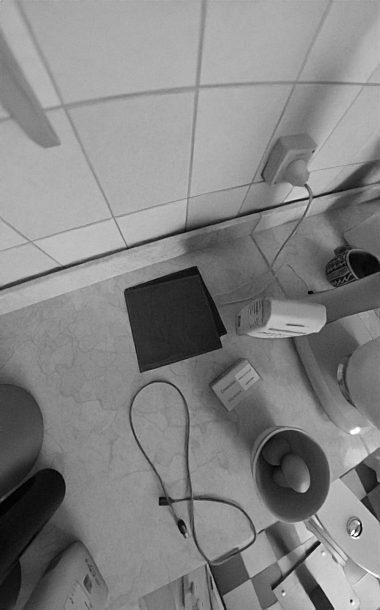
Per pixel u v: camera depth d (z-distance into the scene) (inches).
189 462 12.51
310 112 9.31
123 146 7.84
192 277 16.88
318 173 14.92
